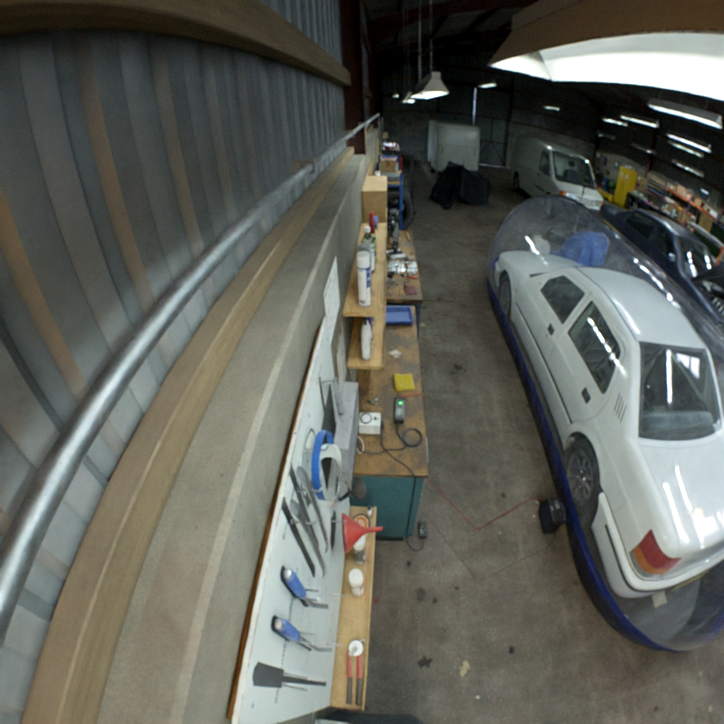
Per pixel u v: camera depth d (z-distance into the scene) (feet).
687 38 0.425
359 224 7.647
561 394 8.261
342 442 2.921
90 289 1.099
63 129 0.759
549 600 5.913
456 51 35.876
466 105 41.924
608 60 0.999
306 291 2.873
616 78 1.033
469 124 31.710
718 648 3.130
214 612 1.149
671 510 3.982
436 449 9.423
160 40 1.187
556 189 23.501
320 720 2.939
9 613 0.215
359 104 8.493
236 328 2.254
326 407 3.300
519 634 5.532
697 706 2.505
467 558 7.038
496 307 12.999
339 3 6.406
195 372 1.739
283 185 1.594
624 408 5.585
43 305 0.842
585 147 40.420
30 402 0.782
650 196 28.657
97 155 1.035
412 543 7.475
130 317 1.470
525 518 7.539
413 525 6.889
